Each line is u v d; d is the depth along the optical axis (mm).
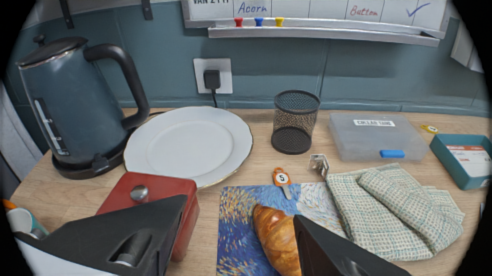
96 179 376
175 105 564
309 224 105
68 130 328
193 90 534
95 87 342
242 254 272
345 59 462
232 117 482
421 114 517
